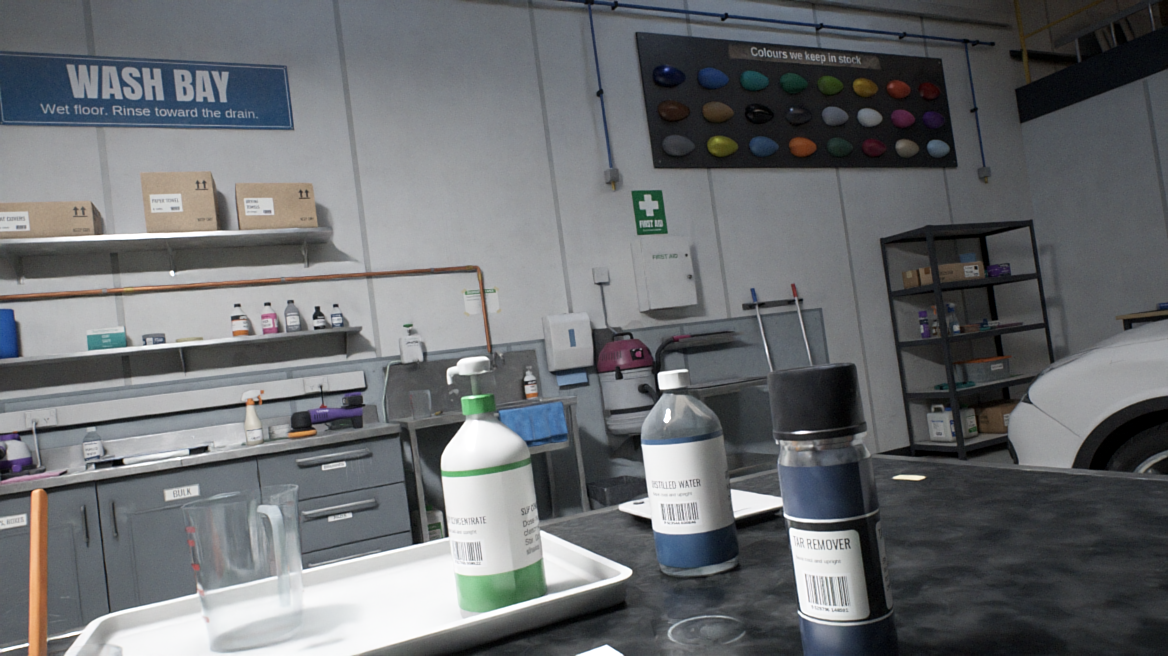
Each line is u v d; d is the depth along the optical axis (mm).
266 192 3553
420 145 4182
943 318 5205
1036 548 704
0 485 2690
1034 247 5703
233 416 3657
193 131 3694
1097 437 2422
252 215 3515
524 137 4460
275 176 3840
